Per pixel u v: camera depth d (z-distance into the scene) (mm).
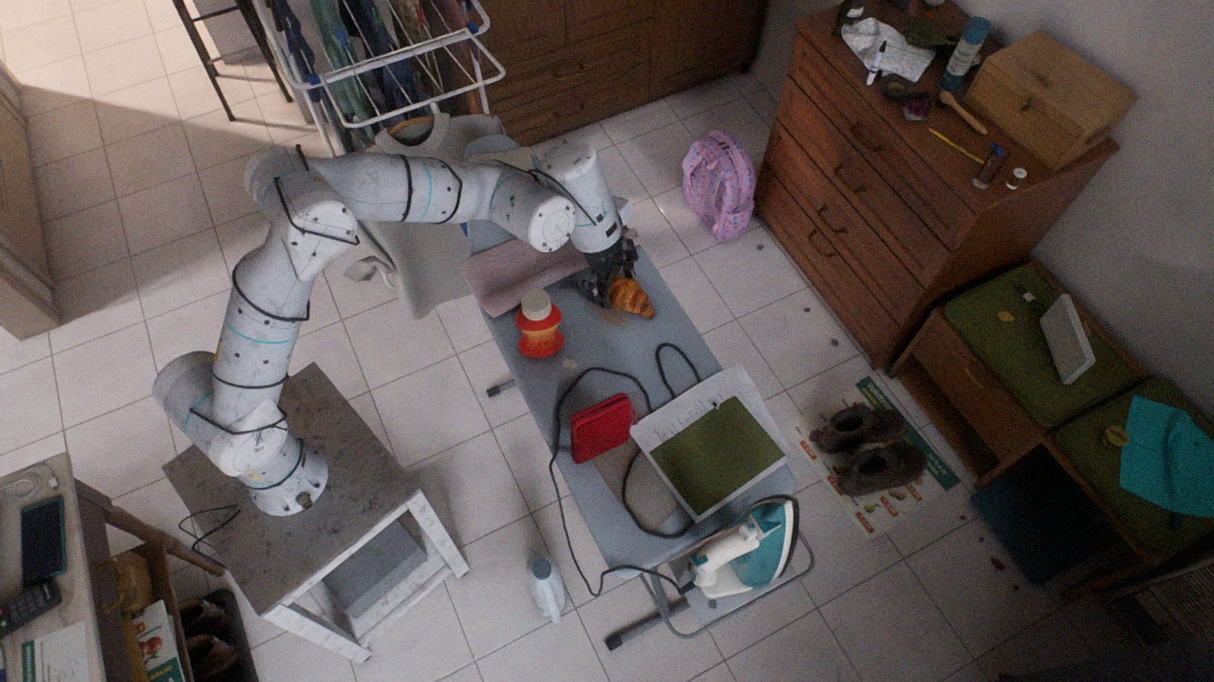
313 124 3066
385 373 2493
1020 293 2094
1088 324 2100
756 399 1476
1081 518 2229
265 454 1219
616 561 1298
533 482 2303
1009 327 2047
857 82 1964
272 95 3151
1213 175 1691
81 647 1322
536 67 2641
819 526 2233
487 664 2045
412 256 2229
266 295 1053
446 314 2607
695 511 1334
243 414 1149
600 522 1332
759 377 2482
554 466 2329
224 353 1106
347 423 1614
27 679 1297
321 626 1663
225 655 1983
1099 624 2093
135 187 2900
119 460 2342
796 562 2180
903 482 2267
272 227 1032
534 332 1397
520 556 2191
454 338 2559
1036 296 2093
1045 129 1771
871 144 2035
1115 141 1868
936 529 2228
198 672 1952
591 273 1463
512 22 2438
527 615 2109
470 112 2803
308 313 1122
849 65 1995
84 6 3444
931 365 2251
